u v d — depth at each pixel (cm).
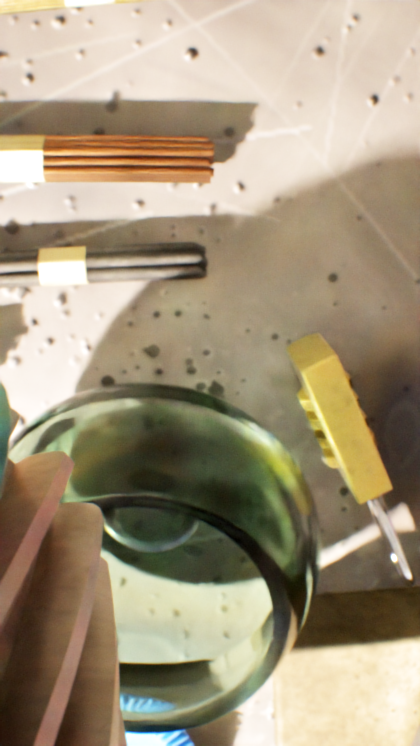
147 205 36.7
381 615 40.4
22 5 33.1
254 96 35.4
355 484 37.0
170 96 35.4
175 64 35.0
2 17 34.3
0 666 7.3
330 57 34.9
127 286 37.8
